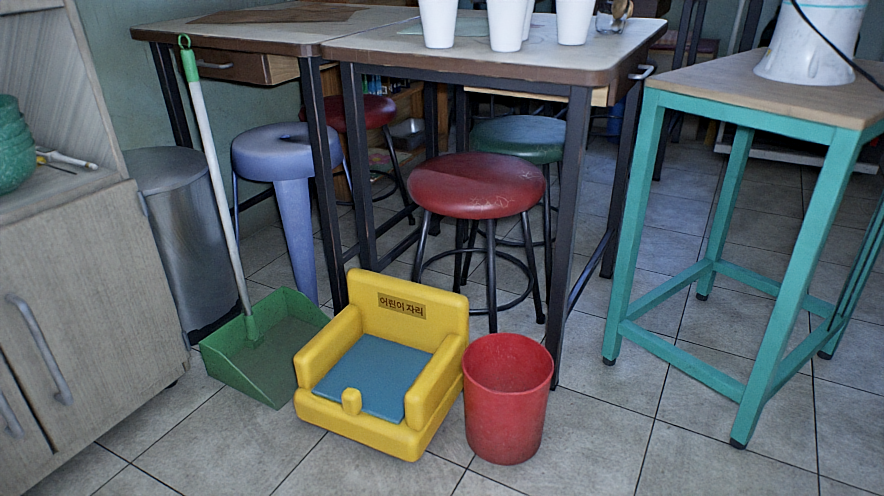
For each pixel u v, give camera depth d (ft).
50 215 3.026
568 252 3.515
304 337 4.677
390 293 3.954
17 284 2.957
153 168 4.106
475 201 3.593
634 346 4.534
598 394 4.072
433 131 5.611
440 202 3.651
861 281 3.969
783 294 3.051
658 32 3.956
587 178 7.601
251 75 4.040
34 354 3.117
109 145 3.300
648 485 3.401
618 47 3.354
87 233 3.229
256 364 4.392
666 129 7.116
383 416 3.516
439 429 3.808
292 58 4.165
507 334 3.674
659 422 3.833
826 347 4.311
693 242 6.015
